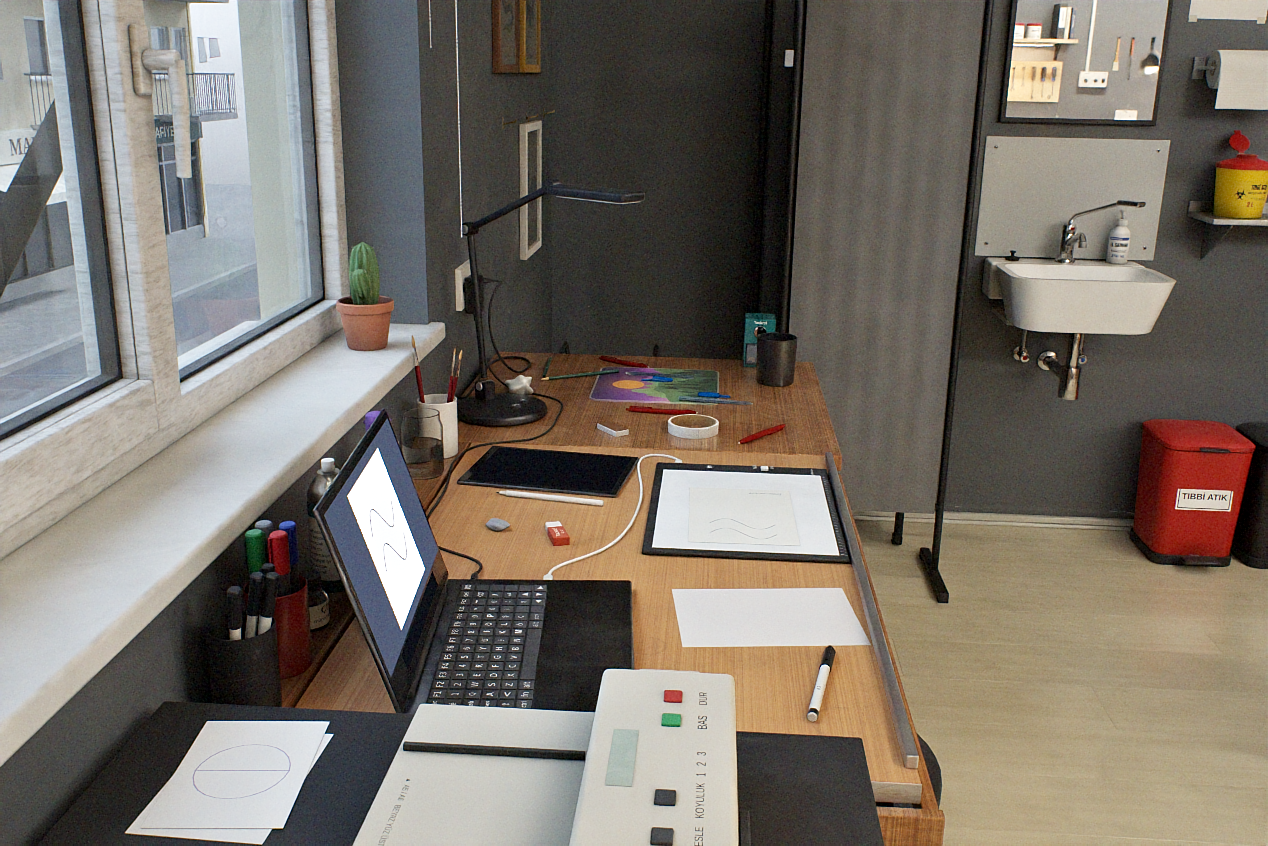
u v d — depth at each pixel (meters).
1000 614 3.096
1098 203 3.422
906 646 2.913
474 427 2.049
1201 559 3.376
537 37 3.051
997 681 2.754
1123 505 3.677
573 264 3.574
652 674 0.929
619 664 1.217
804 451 1.955
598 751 0.823
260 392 1.614
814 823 0.891
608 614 1.329
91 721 0.965
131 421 1.242
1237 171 3.221
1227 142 3.351
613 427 2.029
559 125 3.458
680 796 0.774
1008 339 3.552
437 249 2.103
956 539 3.590
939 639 2.953
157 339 1.293
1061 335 3.538
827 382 3.153
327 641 1.282
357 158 1.980
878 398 3.158
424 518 1.376
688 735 0.845
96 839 0.857
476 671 1.195
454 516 1.644
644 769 0.803
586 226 3.538
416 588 1.264
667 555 1.523
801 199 3.023
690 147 3.452
